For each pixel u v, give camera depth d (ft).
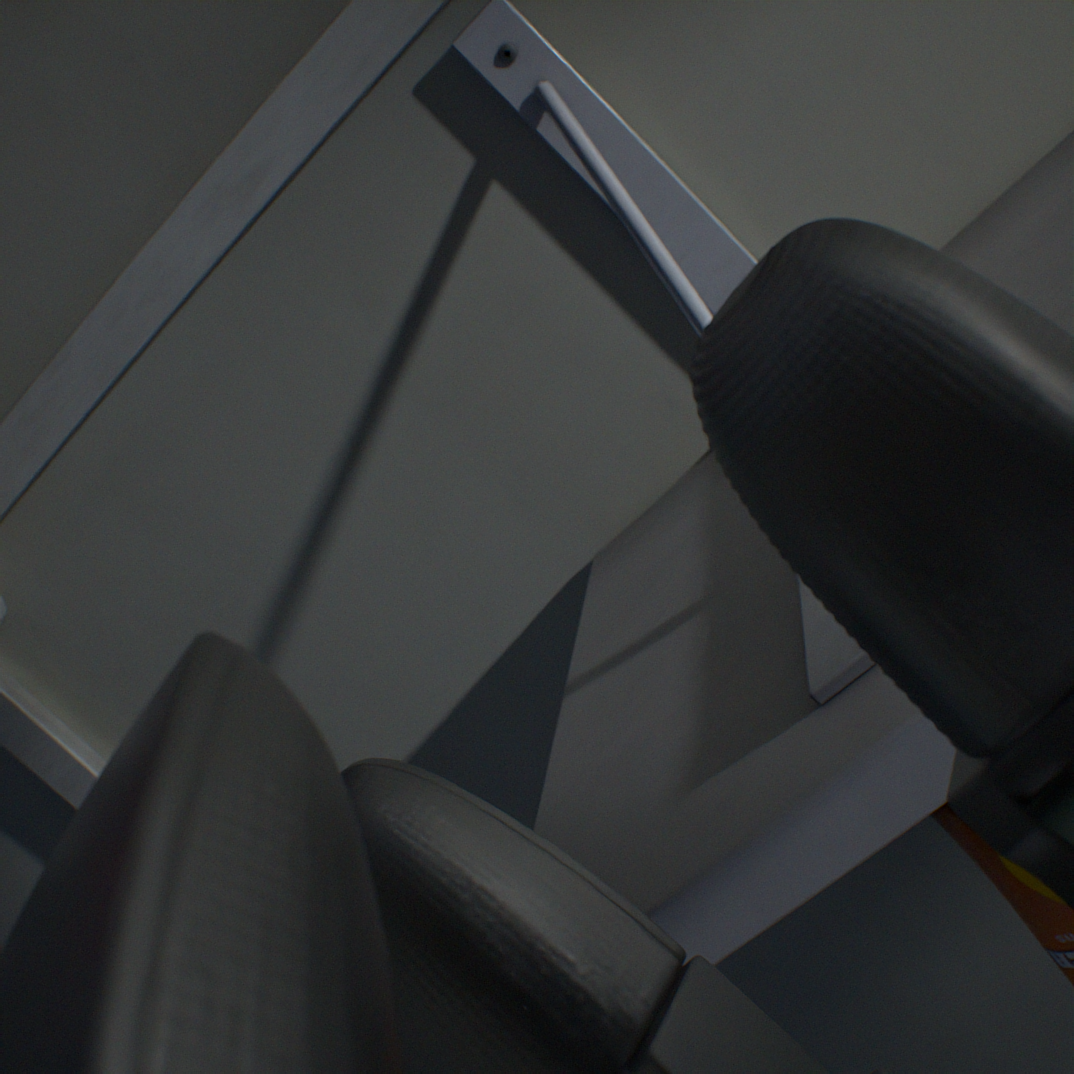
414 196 1.489
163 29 1.450
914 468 0.265
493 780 1.769
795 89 1.396
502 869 0.357
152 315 1.538
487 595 1.667
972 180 1.408
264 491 1.650
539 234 1.489
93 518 1.694
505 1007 0.340
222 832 0.179
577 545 1.626
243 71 1.458
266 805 0.189
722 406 0.291
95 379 1.577
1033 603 0.260
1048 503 0.256
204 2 1.434
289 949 0.172
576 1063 0.336
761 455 0.284
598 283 1.502
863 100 1.391
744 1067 0.348
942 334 0.264
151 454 1.650
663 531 1.462
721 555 1.258
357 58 1.400
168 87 1.474
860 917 1.783
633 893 0.896
